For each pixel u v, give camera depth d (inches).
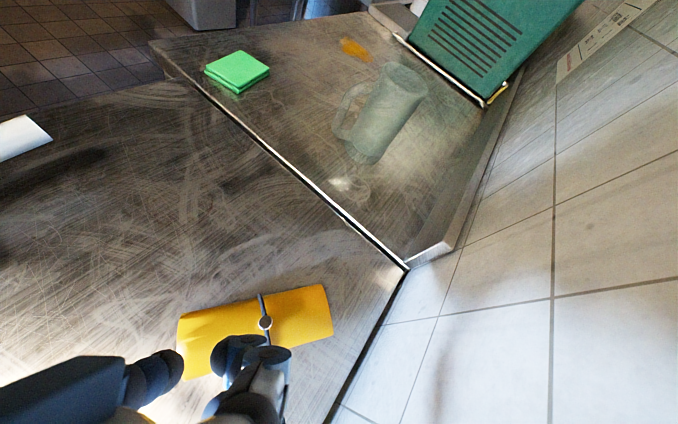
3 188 9.17
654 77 8.39
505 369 5.24
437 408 5.95
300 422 8.88
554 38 34.52
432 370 7.02
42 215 9.19
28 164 9.85
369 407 8.21
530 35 25.16
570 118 11.51
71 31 51.86
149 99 13.52
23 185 9.44
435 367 7.01
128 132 12.09
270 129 15.71
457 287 9.06
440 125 24.51
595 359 4.07
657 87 7.87
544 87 19.57
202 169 12.54
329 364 10.16
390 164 18.40
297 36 23.07
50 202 9.48
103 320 8.34
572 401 3.92
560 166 9.23
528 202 9.25
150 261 9.70
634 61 10.38
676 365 3.29
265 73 17.96
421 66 30.66
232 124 14.77
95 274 8.88
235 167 13.32
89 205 9.91
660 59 8.88
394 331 10.65
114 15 58.80
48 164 10.11
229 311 8.55
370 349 11.32
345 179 15.90
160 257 9.89
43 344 7.58
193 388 8.30
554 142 11.08
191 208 11.34
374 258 13.63
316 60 22.12
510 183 11.80
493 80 29.12
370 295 12.41
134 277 9.25
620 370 3.72
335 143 17.33
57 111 11.35
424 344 8.22
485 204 12.45
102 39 53.80
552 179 9.04
